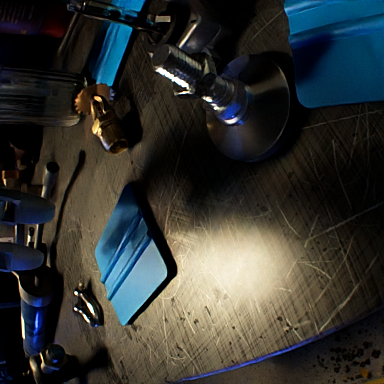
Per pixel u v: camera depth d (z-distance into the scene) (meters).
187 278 0.182
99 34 0.284
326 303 0.111
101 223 0.282
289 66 0.124
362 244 0.101
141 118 0.223
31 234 0.533
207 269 0.168
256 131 0.127
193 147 0.177
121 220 0.236
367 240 0.099
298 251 0.123
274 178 0.133
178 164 0.188
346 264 0.106
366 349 0.840
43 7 0.362
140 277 0.215
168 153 0.196
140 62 0.225
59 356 0.277
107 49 0.257
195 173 0.175
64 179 0.379
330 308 0.110
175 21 0.139
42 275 0.394
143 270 0.212
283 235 0.130
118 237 0.241
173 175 0.192
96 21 0.310
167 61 0.097
